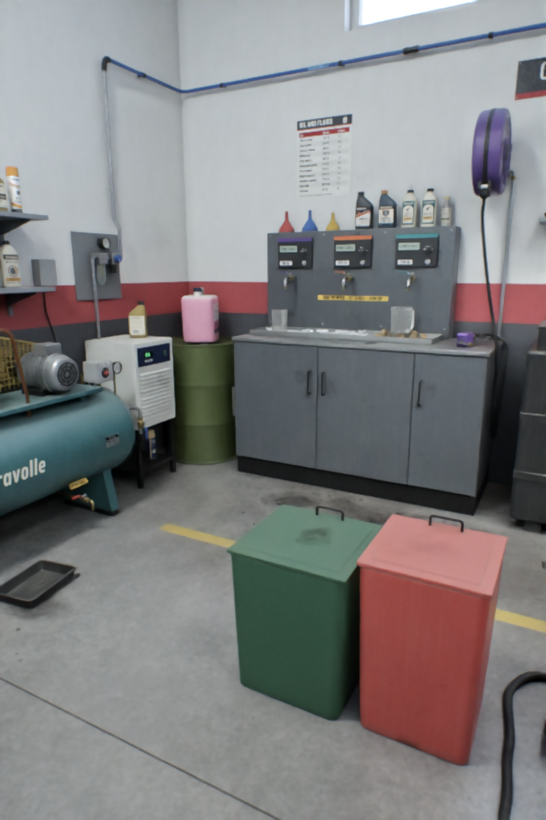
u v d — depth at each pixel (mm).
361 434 3404
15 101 2996
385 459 3366
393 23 3385
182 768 1590
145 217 3982
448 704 1560
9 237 3056
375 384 3291
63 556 2774
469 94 3277
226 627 2218
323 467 3581
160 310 4241
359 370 3320
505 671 1969
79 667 1997
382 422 3323
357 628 1801
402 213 3507
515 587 2489
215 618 2275
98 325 3597
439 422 3160
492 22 3145
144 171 3921
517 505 3000
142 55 3778
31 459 2623
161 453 4332
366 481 3482
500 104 3214
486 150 2871
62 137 3286
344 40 3539
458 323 3588
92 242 3562
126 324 3935
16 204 2897
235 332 4400
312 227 3790
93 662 2022
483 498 3458
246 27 3821
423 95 3394
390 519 1856
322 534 1878
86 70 3384
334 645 1675
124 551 2821
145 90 3840
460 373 3046
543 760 1612
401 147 3518
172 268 4310
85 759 1621
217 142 4114
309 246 3768
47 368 2785
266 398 3670
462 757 1585
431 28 3295
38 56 3087
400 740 1669
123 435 3153
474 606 1451
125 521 3159
